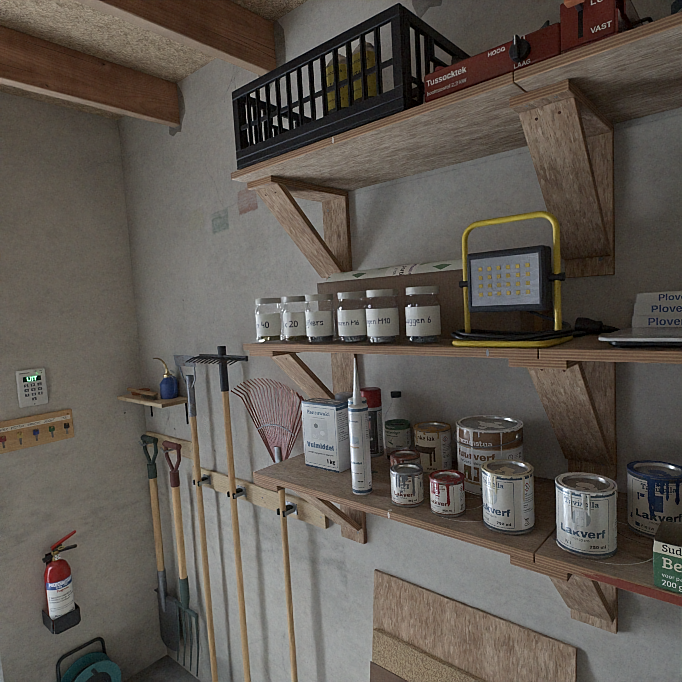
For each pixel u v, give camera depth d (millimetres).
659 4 971
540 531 944
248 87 1240
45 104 2181
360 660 1703
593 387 1105
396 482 1091
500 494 936
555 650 1228
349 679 1749
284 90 1663
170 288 2265
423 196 1358
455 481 1018
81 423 2314
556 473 1197
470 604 1392
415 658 1473
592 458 1084
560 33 785
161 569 2460
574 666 1199
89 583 2351
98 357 2369
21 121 2112
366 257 1508
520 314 1003
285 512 1772
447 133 1039
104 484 2399
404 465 1142
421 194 1361
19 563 2128
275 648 2018
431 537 1456
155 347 2410
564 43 779
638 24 822
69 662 2288
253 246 1851
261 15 1622
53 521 2228
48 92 1715
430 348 961
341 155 1152
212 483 2164
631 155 1028
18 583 2126
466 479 1150
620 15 740
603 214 1057
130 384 2490
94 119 2340
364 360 1555
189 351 2214
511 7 1155
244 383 1803
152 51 1806
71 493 2284
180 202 2140
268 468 1404
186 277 2169
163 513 2530
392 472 1099
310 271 1670
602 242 1020
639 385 1061
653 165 1004
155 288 2353
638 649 1116
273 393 1862
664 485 871
